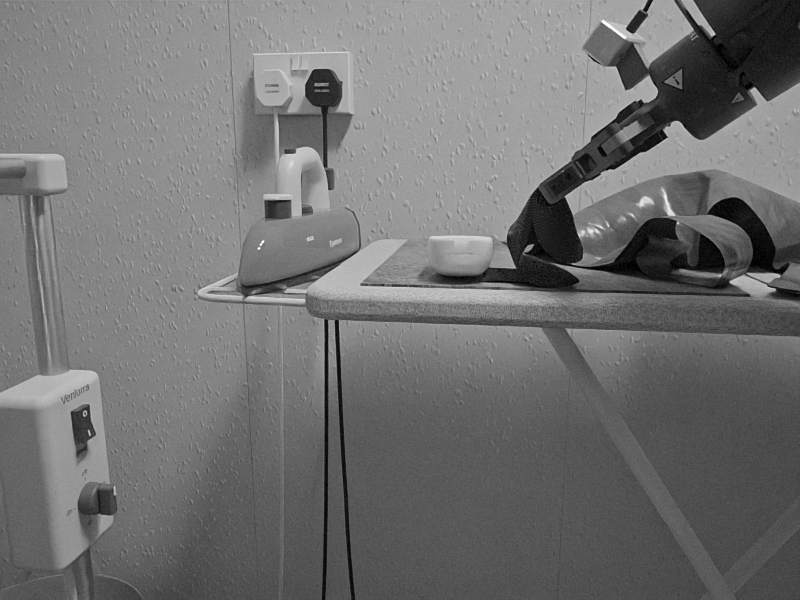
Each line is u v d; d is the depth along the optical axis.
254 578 1.207
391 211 1.028
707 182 0.702
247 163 1.045
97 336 1.149
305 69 0.964
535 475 1.085
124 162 1.075
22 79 1.070
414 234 1.030
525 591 1.132
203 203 1.070
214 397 1.141
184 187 1.069
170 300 1.114
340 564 1.174
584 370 0.727
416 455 1.108
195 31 1.013
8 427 0.471
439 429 1.092
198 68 1.025
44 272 0.498
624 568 1.096
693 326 0.553
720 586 0.756
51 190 0.485
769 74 0.466
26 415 0.467
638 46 0.532
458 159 0.996
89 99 1.061
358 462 1.127
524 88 0.961
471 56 0.963
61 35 1.045
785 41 0.450
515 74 0.959
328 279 0.643
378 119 1.001
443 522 1.127
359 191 1.028
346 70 0.962
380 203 1.027
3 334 1.176
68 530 0.496
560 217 0.584
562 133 0.967
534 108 0.965
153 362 1.144
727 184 0.656
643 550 1.085
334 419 1.116
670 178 0.741
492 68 0.962
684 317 0.552
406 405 1.092
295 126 1.022
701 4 0.458
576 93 0.952
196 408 1.150
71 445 0.497
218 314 1.107
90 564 0.562
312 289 0.608
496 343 1.047
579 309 0.563
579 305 0.564
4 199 1.120
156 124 1.053
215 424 1.151
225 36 1.008
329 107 0.976
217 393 1.138
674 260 0.685
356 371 1.092
